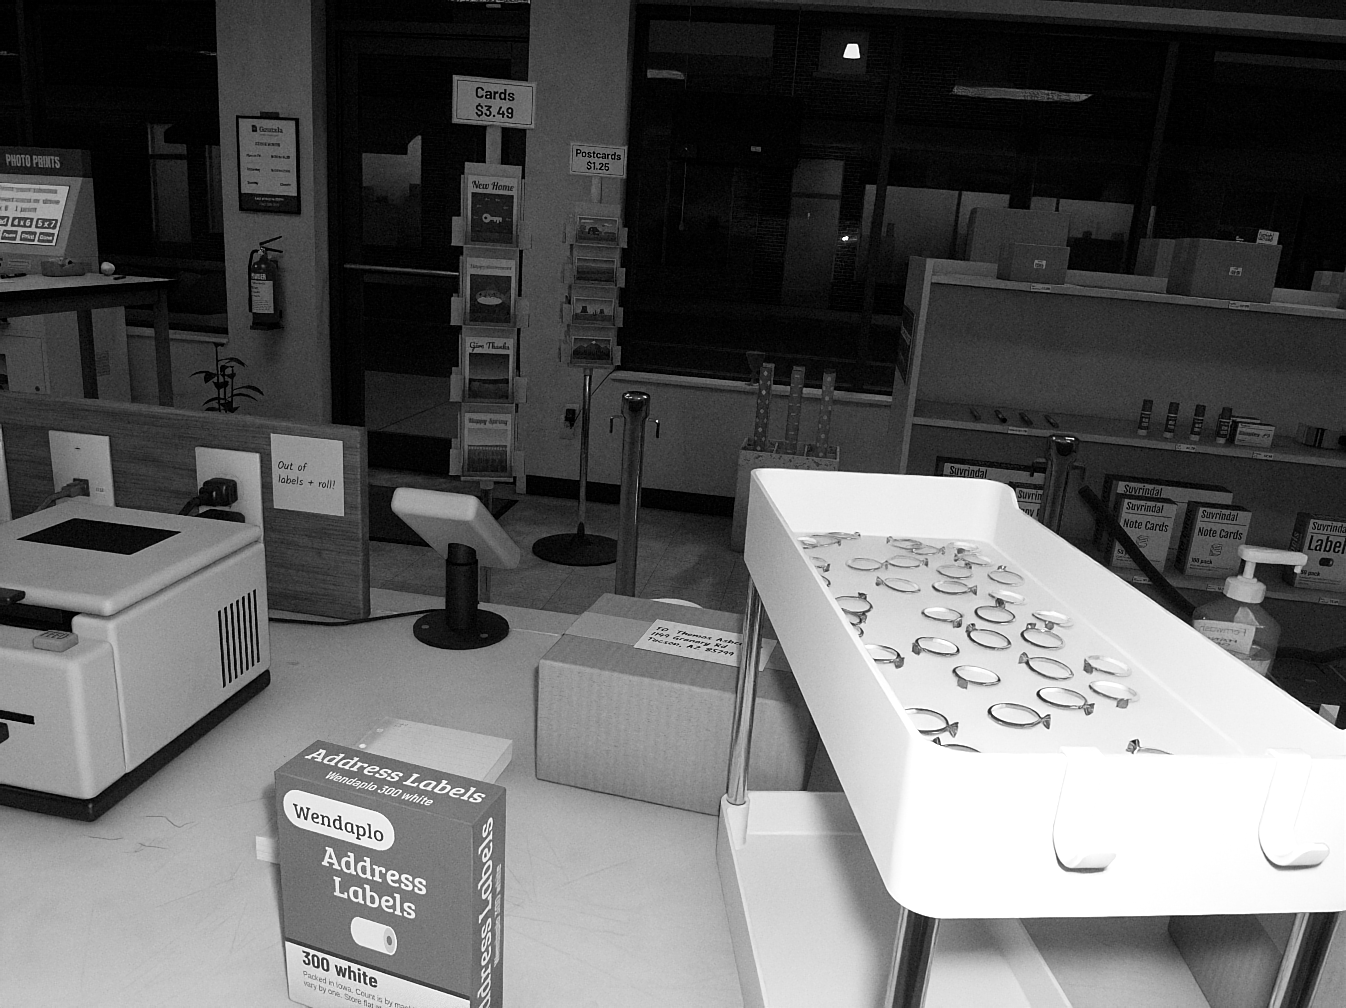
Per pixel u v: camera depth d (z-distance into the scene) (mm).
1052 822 283
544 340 4655
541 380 4709
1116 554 2729
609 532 4359
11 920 546
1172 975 573
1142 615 443
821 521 608
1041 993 516
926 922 294
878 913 596
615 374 4624
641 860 649
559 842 661
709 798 700
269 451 955
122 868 599
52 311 3332
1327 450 2637
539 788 723
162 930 550
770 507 519
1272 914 494
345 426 947
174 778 698
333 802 464
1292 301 2729
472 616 975
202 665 733
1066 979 565
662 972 551
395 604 1040
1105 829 285
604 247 3683
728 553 4193
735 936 567
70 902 565
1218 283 2514
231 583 760
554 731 718
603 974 546
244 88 4570
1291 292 2724
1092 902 292
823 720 388
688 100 4317
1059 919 618
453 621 970
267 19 4468
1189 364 2818
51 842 616
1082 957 584
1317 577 2655
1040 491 2717
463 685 873
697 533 4437
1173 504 2667
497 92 2550
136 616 653
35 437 994
